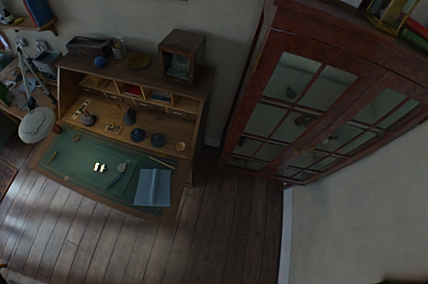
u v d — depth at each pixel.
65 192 1.271
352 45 0.355
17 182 1.184
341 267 0.640
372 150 0.682
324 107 0.675
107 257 1.045
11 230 0.916
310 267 0.856
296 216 1.252
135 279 0.988
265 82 0.514
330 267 0.708
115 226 1.205
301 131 0.952
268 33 0.391
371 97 0.457
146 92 0.994
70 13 0.819
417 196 0.427
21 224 0.982
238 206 1.455
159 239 1.208
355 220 0.694
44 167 0.738
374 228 0.567
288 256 1.120
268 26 0.401
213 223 1.344
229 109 1.262
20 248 0.859
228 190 1.535
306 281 0.824
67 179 0.732
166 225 0.702
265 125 0.946
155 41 0.906
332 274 0.670
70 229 1.099
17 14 0.841
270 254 1.224
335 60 0.399
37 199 1.159
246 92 0.566
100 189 0.744
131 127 0.979
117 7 0.767
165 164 0.870
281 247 1.258
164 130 0.998
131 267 1.038
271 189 1.583
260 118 0.971
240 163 1.272
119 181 0.783
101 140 0.899
